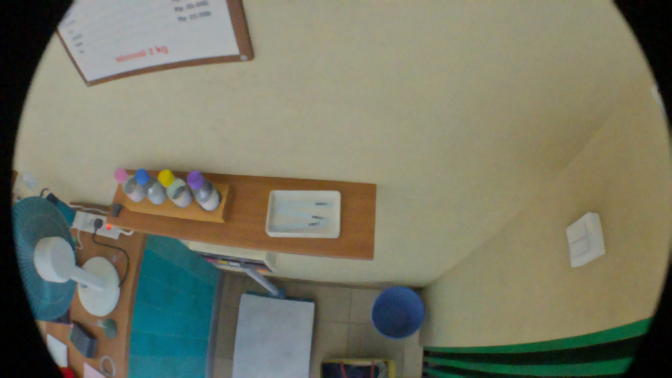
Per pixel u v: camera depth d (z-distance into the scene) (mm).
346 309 1553
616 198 317
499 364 659
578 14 205
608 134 334
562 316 418
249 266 897
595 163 375
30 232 410
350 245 536
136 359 712
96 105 397
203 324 1284
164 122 453
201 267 1297
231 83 377
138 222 547
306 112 427
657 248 211
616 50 220
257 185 589
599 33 212
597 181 369
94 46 266
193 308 1194
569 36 237
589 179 393
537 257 553
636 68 224
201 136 489
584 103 322
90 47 265
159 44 290
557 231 488
